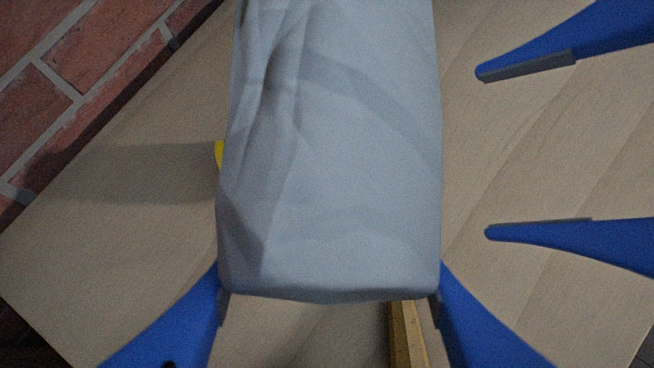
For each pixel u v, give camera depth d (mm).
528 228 137
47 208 446
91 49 420
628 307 390
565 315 391
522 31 474
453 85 461
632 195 418
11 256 434
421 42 132
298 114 111
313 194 106
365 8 116
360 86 111
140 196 444
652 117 439
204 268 420
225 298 134
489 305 397
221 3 533
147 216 438
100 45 426
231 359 395
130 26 442
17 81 380
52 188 452
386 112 114
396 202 112
